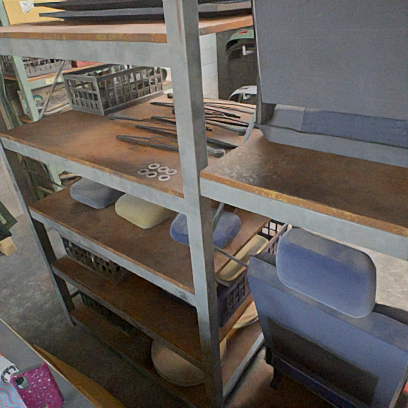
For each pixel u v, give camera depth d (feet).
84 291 5.592
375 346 2.814
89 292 5.475
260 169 2.701
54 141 4.304
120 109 5.241
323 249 2.544
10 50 3.589
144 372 5.650
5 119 9.517
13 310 7.307
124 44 2.593
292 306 3.259
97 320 6.442
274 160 2.825
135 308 5.005
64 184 10.572
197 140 2.621
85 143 4.177
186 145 2.652
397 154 2.545
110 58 2.752
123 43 2.594
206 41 15.447
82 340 6.556
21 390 2.416
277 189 2.418
